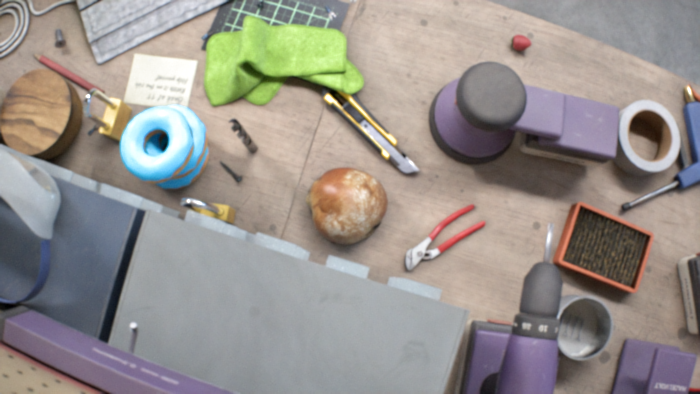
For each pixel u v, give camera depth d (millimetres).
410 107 862
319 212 802
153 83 863
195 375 547
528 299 618
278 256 560
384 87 865
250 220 844
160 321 552
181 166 755
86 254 598
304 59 846
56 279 595
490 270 838
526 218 846
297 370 549
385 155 840
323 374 548
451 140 817
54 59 868
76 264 597
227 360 549
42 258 557
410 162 845
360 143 856
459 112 777
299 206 846
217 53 864
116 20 858
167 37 872
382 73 867
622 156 822
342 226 789
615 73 870
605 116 767
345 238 800
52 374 457
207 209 723
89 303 593
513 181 851
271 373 548
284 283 557
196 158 787
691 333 817
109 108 811
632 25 1821
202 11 870
